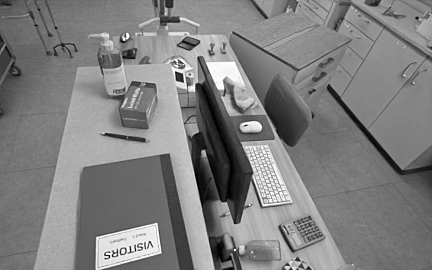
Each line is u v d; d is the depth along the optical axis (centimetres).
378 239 169.7
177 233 51.6
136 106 68.0
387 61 203.3
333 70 214.9
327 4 259.6
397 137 201.9
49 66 260.7
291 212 96.2
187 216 55.9
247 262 82.5
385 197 193.2
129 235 50.4
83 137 67.9
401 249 166.7
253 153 111.3
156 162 62.9
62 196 56.1
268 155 112.0
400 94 195.6
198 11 392.4
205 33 345.2
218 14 392.4
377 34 209.4
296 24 205.3
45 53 275.5
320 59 175.2
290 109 128.7
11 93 228.3
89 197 55.0
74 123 70.9
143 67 92.6
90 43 298.5
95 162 63.0
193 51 168.7
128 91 71.9
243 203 68.1
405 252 165.6
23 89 233.5
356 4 224.3
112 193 56.1
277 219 93.7
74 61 271.0
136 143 68.4
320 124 242.5
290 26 201.5
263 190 98.9
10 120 207.0
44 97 229.2
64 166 61.3
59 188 57.3
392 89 201.7
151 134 71.1
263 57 175.8
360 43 227.1
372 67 217.5
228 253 72.1
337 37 196.2
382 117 213.3
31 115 213.0
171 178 60.2
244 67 194.2
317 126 240.1
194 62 159.8
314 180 197.2
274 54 168.2
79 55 279.5
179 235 51.4
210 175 102.2
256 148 114.3
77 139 67.3
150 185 58.4
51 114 216.0
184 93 122.6
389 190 198.1
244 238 87.7
